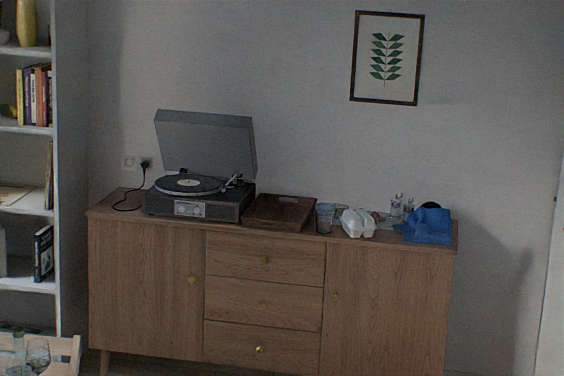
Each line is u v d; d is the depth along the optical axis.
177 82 4.491
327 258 4.129
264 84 4.423
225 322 4.291
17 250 4.844
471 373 4.619
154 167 4.618
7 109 4.424
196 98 4.496
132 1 4.425
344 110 4.392
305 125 4.442
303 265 4.156
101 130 4.618
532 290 4.467
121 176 4.664
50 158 4.313
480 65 4.236
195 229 4.197
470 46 4.222
